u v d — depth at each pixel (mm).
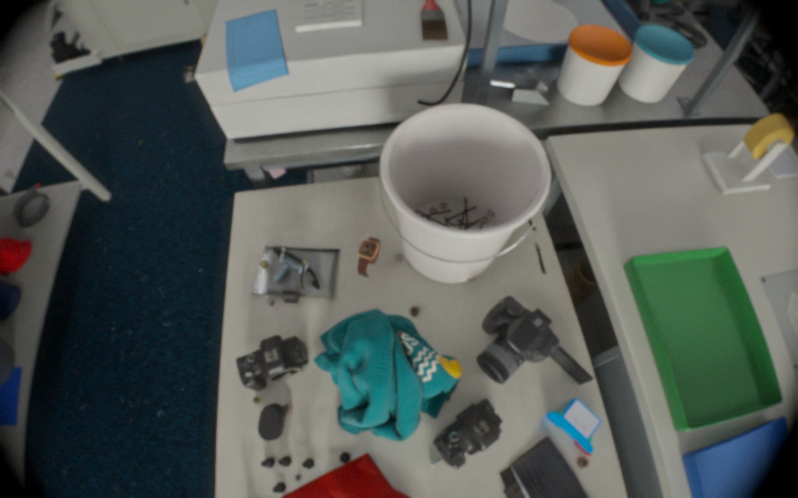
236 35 789
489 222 870
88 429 1434
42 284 1534
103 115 2315
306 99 821
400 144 680
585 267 1074
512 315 684
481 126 705
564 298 781
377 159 1093
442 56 754
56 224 1682
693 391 605
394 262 835
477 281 807
